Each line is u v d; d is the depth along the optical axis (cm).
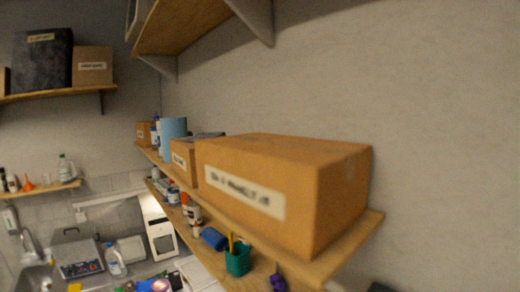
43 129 108.5
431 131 31.5
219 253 75.4
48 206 112.8
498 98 20.6
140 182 162.9
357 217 39.3
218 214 44.7
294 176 28.5
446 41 26.2
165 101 157.5
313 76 51.2
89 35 120.4
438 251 30.7
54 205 116.2
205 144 47.4
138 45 95.6
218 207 47.0
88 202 133.2
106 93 137.8
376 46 37.3
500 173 21.3
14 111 90.6
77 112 125.0
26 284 79.9
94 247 106.6
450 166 29.1
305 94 54.1
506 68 18.3
